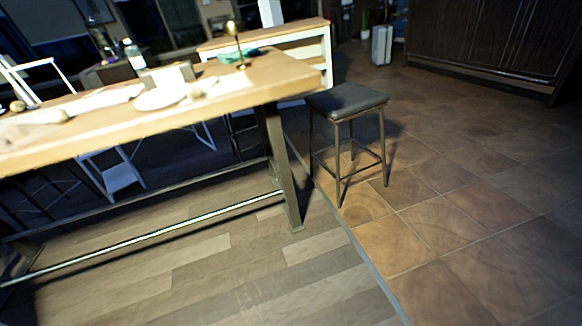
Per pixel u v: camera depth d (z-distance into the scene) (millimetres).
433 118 2164
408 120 2213
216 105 808
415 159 1752
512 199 1332
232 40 2197
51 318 1245
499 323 904
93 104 1038
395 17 5076
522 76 2050
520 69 2102
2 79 2306
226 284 1225
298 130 2437
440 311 968
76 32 4145
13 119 1079
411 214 1370
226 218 1608
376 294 1061
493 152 1665
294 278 1187
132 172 2123
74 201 2107
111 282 1358
